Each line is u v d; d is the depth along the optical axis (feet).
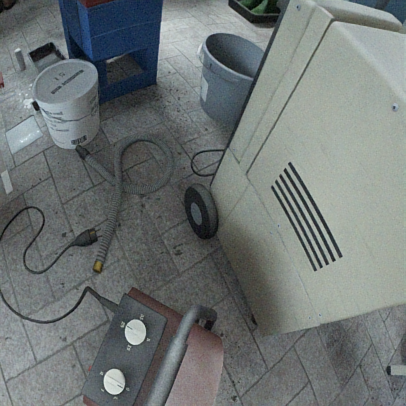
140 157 2.616
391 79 0.455
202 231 2.141
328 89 0.686
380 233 0.674
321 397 1.874
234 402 1.902
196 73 3.146
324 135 0.794
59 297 2.160
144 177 2.536
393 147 0.527
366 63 0.504
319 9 0.562
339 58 0.586
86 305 2.144
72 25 2.342
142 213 2.410
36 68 2.924
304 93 0.802
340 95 0.649
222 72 2.162
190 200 2.154
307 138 0.889
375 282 0.747
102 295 2.172
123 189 2.426
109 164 2.583
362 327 2.067
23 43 3.490
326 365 1.965
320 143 0.830
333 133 0.748
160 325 1.119
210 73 2.320
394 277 0.650
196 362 1.160
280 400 1.889
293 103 0.882
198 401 1.079
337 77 0.628
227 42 2.441
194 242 2.328
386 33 0.599
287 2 0.695
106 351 1.083
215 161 2.628
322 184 0.900
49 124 2.341
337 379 1.916
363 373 1.915
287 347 2.032
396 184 0.557
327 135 0.780
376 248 0.708
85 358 2.012
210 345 1.258
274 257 1.440
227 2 4.226
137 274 2.231
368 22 0.670
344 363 1.960
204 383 1.109
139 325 1.095
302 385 1.920
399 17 1.578
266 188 1.302
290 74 0.825
